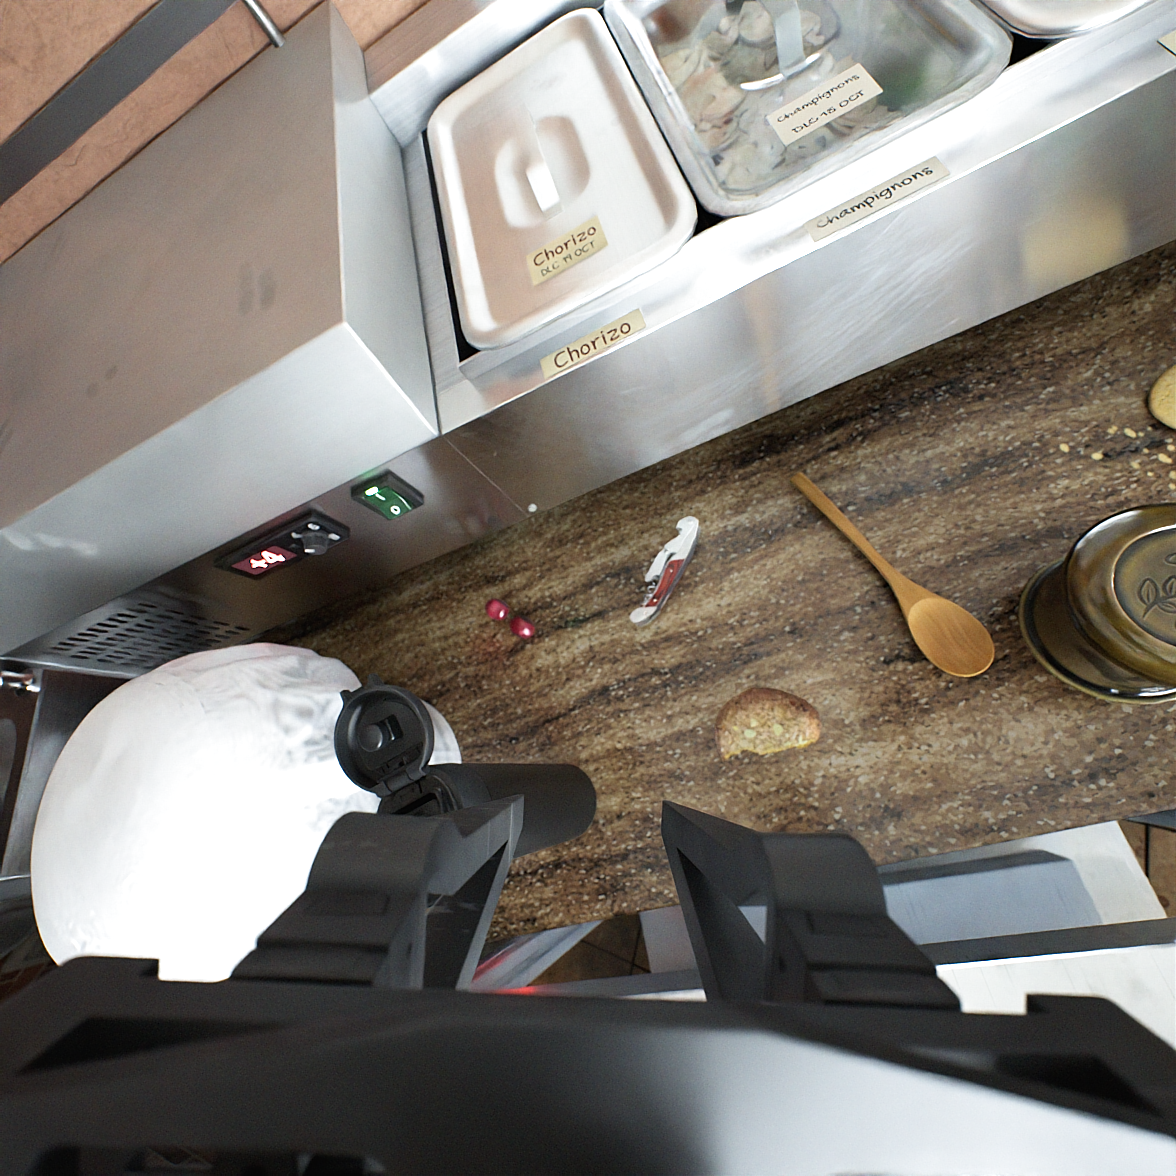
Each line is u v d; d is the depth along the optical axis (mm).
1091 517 387
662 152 332
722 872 107
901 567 424
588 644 505
